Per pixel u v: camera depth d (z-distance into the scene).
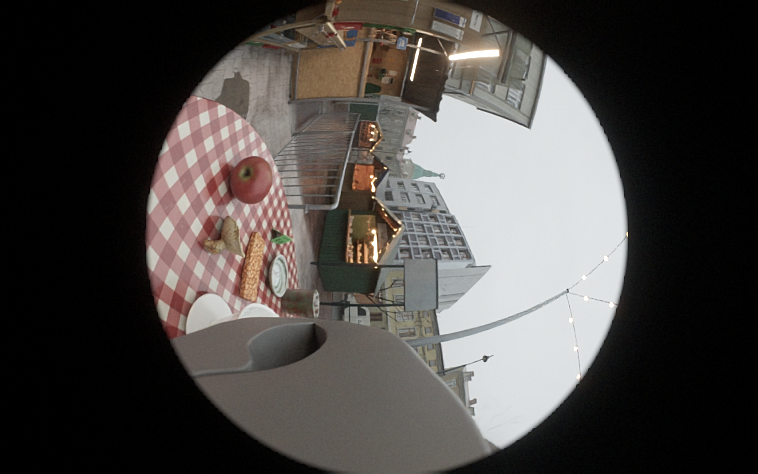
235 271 0.198
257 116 1.228
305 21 0.392
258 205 0.273
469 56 0.985
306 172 3.675
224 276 0.167
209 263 0.136
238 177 0.160
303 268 3.937
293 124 2.294
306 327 0.065
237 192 0.164
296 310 0.383
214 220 0.147
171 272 0.066
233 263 0.194
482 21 0.368
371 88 3.410
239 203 0.206
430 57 1.922
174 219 0.073
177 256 0.078
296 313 0.387
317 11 0.351
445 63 1.549
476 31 0.467
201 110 0.068
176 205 0.074
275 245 0.367
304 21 0.389
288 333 0.053
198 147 0.088
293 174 2.859
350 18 0.441
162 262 0.055
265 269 0.310
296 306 0.383
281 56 1.032
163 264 0.056
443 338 1.349
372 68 2.943
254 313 0.151
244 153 0.192
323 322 0.076
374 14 0.431
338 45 1.048
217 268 0.152
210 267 0.137
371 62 2.825
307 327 0.066
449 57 1.331
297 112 2.304
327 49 1.309
